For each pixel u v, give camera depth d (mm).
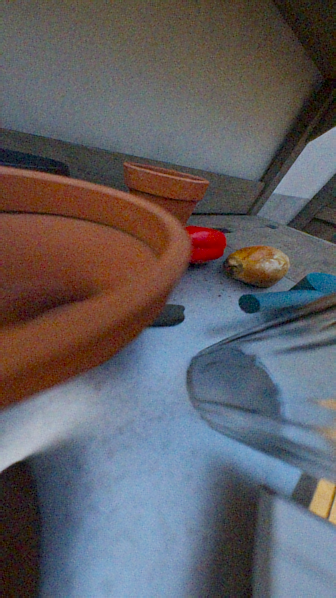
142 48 235
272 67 333
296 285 201
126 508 74
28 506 66
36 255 106
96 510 73
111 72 239
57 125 254
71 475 79
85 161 280
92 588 60
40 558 62
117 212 88
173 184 204
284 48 317
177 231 54
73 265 120
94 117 267
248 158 492
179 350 140
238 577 67
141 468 85
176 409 107
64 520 69
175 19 229
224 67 296
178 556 68
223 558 69
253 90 350
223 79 310
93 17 199
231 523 77
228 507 80
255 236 452
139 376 119
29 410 94
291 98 406
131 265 99
